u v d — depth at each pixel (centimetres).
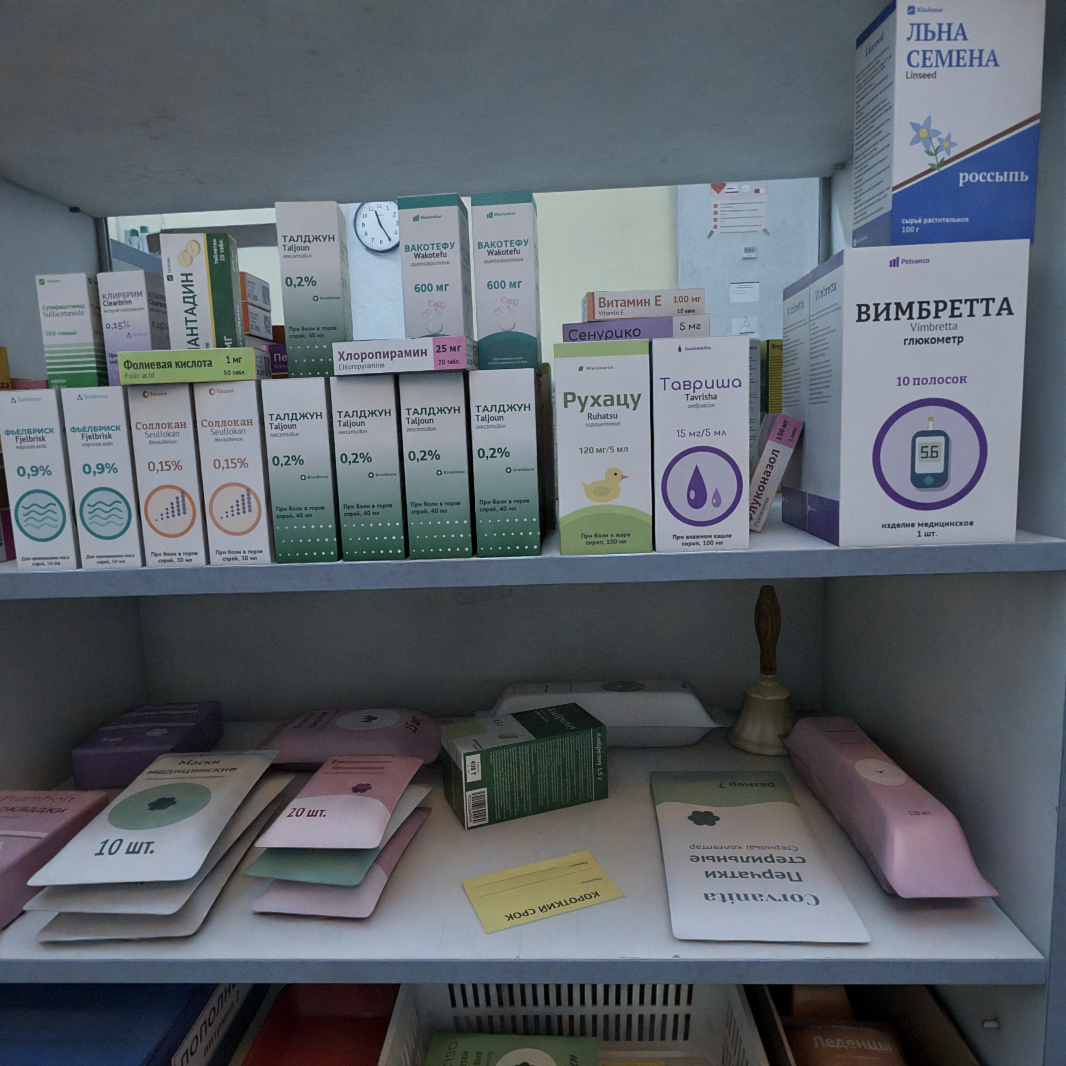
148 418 44.1
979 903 51.1
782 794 65.5
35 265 73.8
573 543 43.8
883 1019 68.9
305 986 75.0
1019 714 47.9
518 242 45.6
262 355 44.8
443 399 43.1
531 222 45.3
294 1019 74.0
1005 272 40.6
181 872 49.8
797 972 46.5
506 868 57.3
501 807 63.9
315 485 44.2
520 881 55.5
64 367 48.2
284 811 54.0
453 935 49.9
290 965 48.2
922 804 52.8
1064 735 43.5
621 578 43.6
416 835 62.6
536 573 43.8
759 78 55.6
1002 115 40.9
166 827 53.4
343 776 58.8
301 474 44.1
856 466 42.5
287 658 89.4
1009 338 41.1
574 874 56.1
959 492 42.3
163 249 46.8
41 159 65.8
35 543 45.5
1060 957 45.4
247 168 69.9
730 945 47.9
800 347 49.4
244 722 89.3
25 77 51.3
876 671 70.7
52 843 56.5
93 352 48.0
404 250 45.9
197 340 47.7
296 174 72.0
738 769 72.3
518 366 46.6
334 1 43.8
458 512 43.9
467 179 75.3
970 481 42.2
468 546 44.2
